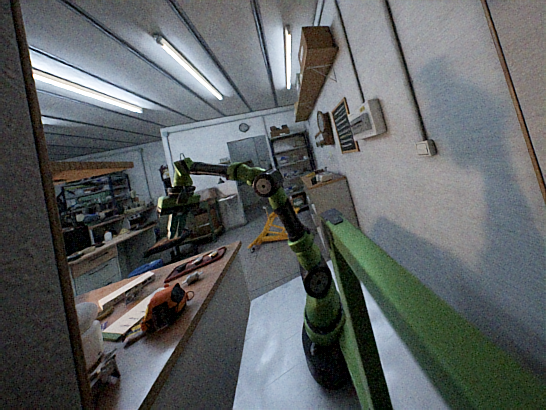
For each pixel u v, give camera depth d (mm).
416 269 923
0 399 133
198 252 2528
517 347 510
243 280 739
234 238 2719
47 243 177
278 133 3217
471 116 480
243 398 346
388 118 842
